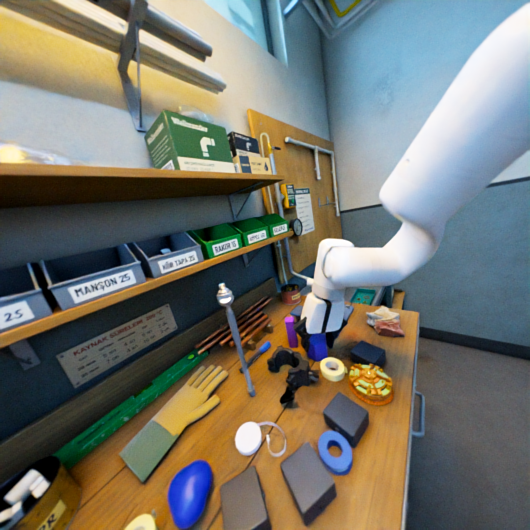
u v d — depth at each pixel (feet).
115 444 1.317
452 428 3.229
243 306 2.720
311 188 4.128
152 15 1.345
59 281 1.342
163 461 1.153
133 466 1.106
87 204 1.517
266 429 1.204
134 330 1.767
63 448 1.300
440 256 4.460
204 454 1.143
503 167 0.536
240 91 2.710
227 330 2.188
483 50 0.458
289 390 1.322
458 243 4.187
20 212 1.269
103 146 1.585
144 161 1.815
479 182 0.566
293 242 3.617
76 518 0.984
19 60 1.254
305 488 0.844
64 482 0.993
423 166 0.606
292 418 1.235
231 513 0.820
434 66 3.615
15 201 1.133
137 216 1.780
